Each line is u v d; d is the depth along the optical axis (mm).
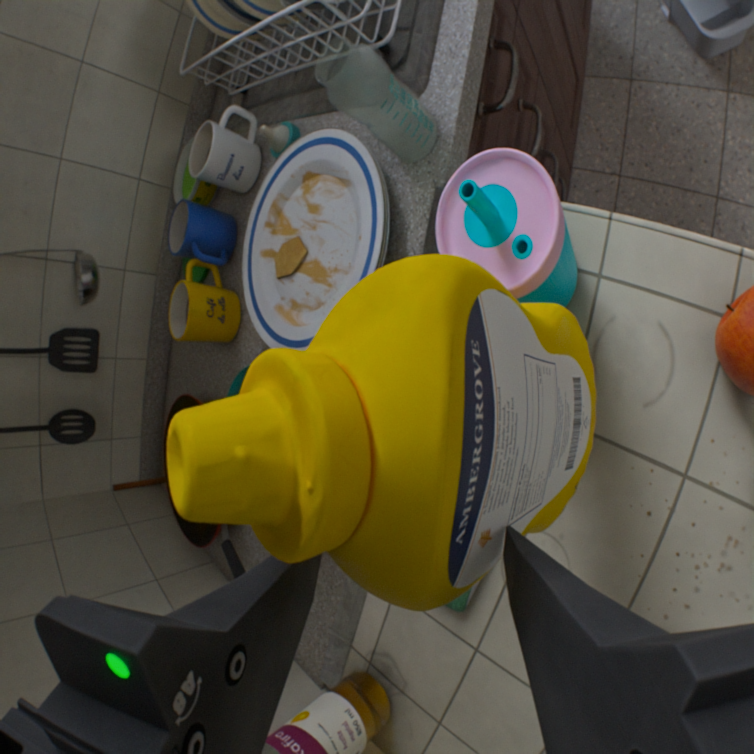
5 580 438
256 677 78
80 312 621
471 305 93
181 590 582
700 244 208
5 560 469
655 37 758
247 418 68
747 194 654
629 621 58
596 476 268
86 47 473
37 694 323
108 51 503
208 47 621
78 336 605
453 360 81
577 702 59
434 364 77
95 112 528
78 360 641
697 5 652
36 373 581
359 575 91
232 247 596
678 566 219
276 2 407
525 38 486
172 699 51
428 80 359
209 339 568
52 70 447
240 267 591
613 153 899
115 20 489
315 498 65
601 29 864
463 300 90
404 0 378
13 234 488
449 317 83
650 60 781
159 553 642
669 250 225
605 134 908
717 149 694
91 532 618
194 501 61
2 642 354
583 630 60
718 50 632
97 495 722
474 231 206
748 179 647
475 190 170
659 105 787
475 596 338
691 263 214
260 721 78
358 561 84
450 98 344
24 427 551
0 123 416
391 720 402
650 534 236
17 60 400
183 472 62
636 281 244
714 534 202
